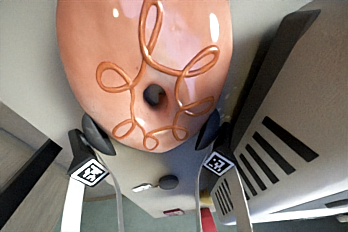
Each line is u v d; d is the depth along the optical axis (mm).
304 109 50
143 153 149
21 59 69
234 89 92
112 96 60
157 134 83
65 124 106
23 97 86
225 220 162
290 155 59
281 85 59
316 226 1255
